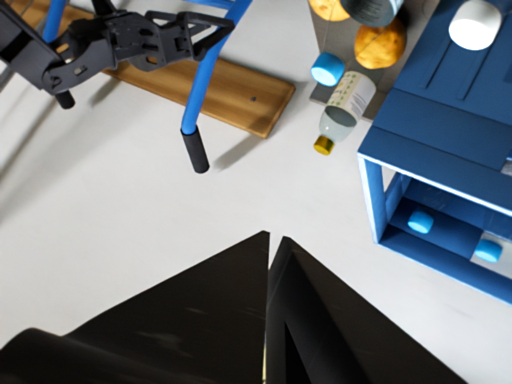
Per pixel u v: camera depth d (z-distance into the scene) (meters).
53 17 1.001
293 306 0.087
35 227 1.078
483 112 0.541
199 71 0.867
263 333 0.062
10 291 1.035
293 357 0.085
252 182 0.987
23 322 1.000
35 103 1.214
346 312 0.075
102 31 0.562
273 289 0.100
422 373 0.064
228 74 1.073
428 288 0.832
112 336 0.051
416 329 0.814
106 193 1.065
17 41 0.528
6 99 1.243
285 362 0.085
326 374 0.069
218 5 0.903
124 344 0.050
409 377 0.062
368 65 0.781
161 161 1.059
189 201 1.007
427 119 0.554
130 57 0.597
